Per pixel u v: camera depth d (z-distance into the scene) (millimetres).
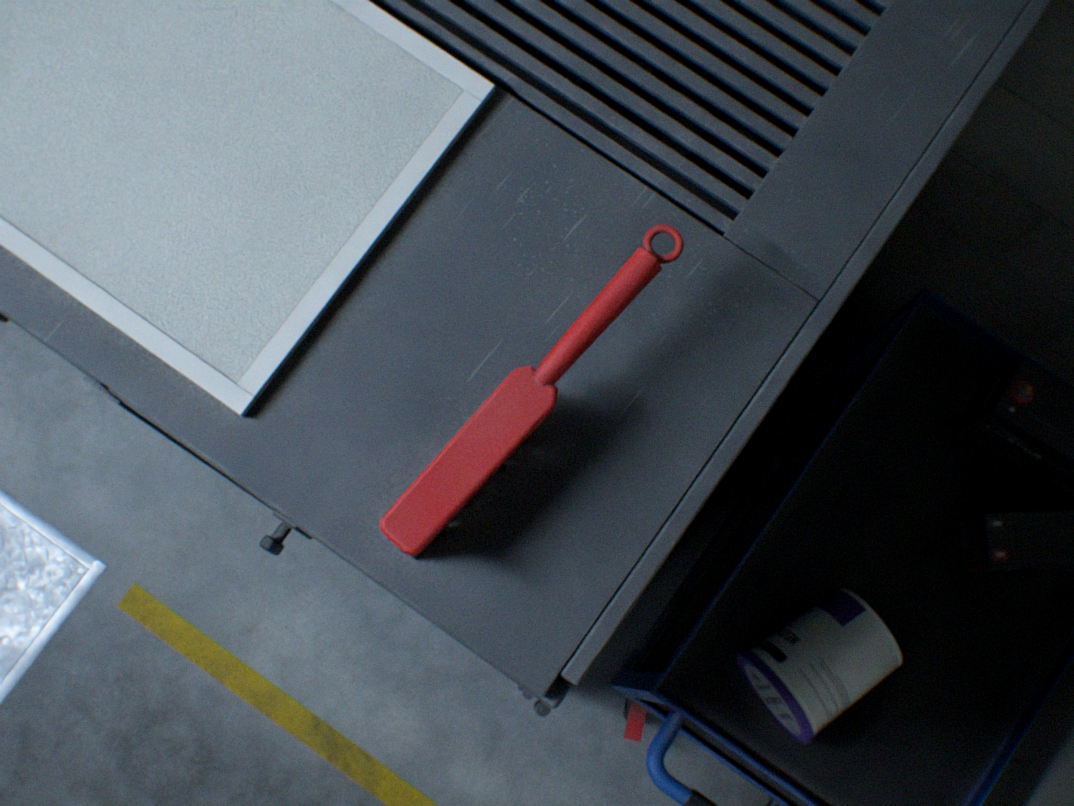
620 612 998
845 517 1795
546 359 967
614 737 2441
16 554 2483
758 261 1049
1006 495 1804
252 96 1057
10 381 2545
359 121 1054
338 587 2483
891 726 1747
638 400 1027
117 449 2524
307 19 1069
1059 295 1963
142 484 2513
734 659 1760
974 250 2005
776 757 1738
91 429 2530
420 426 1021
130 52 1062
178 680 2449
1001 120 1673
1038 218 1817
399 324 1036
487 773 2427
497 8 1088
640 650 2247
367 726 2439
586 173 1060
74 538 2493
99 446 2525
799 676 1636
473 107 1056
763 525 1776
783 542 1788
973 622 1772
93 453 2522
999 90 1622
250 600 2477
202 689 2447
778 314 1041
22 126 1050
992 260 1997
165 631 2464
